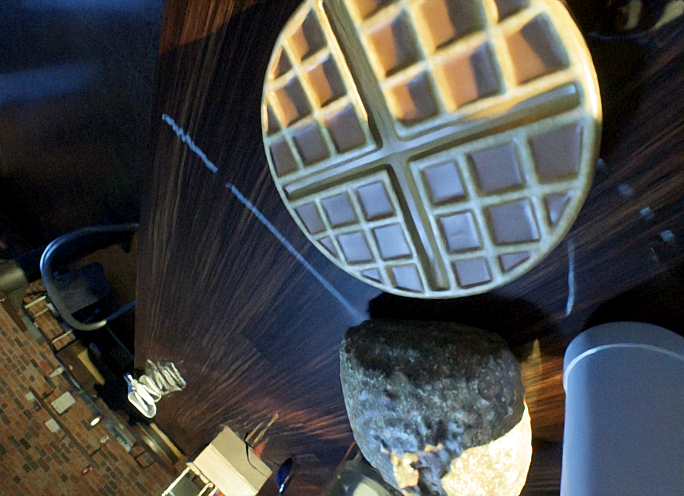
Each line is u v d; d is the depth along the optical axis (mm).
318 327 333
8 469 3918
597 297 175
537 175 131
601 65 129
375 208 184
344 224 201
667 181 135
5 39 2523
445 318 242
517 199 140
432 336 218
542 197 133
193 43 244
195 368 636
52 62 2238
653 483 97
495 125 134
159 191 379
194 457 946
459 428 188
